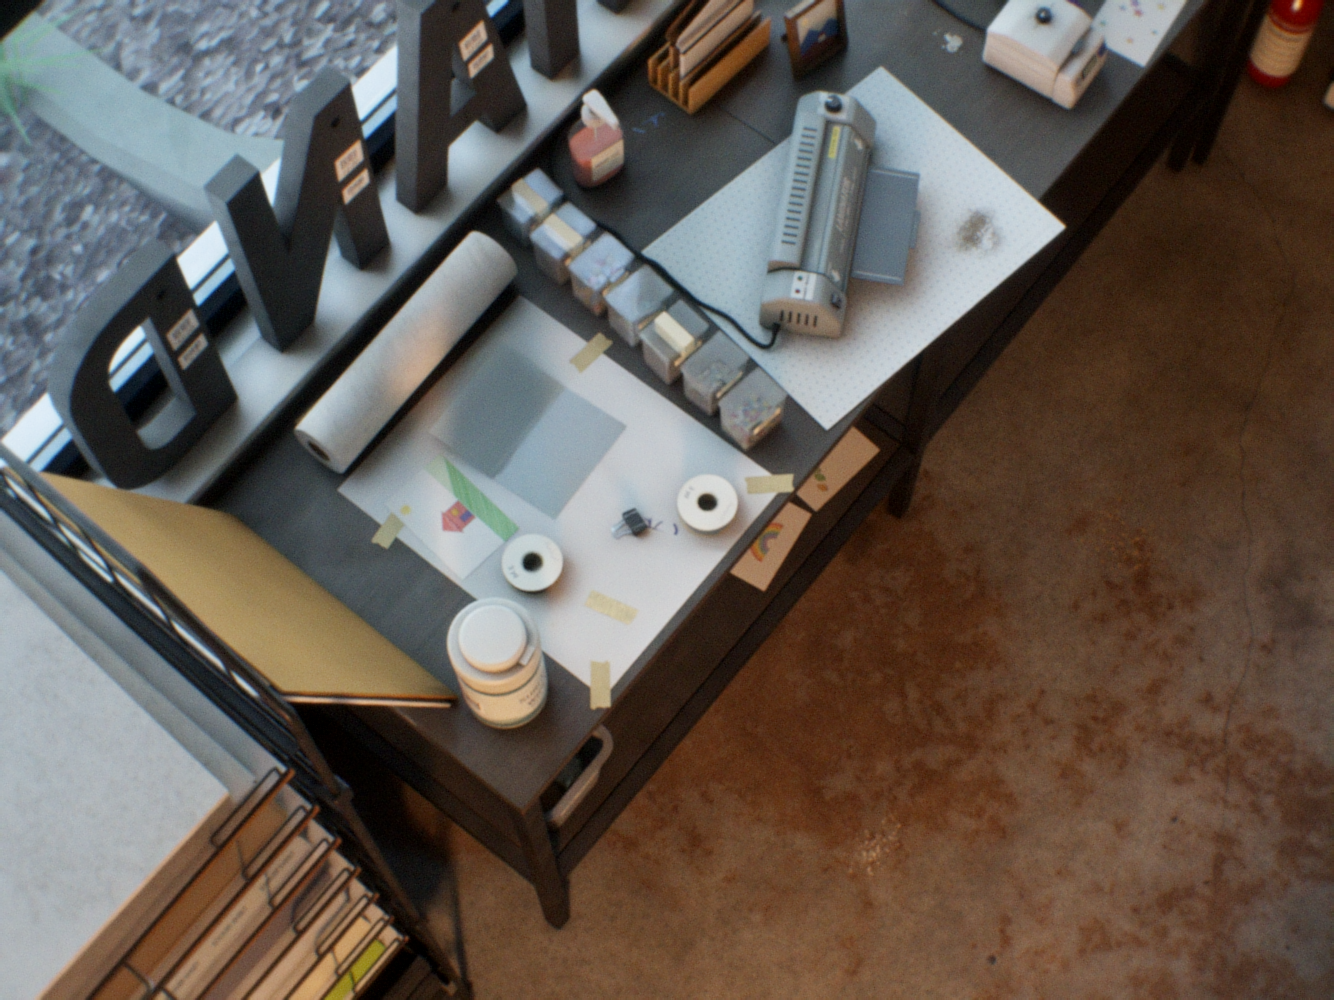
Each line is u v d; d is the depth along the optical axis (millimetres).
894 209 2700
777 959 3203
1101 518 3497
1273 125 3817
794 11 2731
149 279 2230
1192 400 3585
